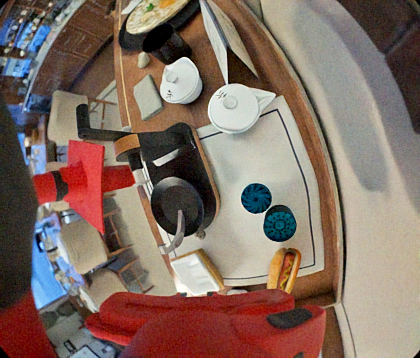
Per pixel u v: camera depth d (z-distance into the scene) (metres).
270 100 0.254
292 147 0.294
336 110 0.169
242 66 0.305
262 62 0.289
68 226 1.081
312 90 0.220
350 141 0.160
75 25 0.904
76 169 0.502
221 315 0.074
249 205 0.325
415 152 0.051
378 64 0.057
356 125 0.133
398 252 0.075
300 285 0.311
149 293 1.794
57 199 0.420
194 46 0.334
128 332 0.081
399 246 0.075
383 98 0.071
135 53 0.399
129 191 1.632
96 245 1.255
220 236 0.367
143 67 0.392
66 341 1.233
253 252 0.344
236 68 0.310
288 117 0.289
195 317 0.067
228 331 0.056
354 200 0.186
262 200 0.316
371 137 0.110
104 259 1.303
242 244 0.351
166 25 0.253
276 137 0.302
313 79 0.195
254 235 0.339
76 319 1.928
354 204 0.188
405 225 0.069
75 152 0.553
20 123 1.799
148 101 0.379
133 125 0.420
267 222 0.293
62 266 1.344
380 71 0.059
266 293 0.151
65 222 2.554
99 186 0.500
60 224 1.078
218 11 0.221
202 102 0.345
